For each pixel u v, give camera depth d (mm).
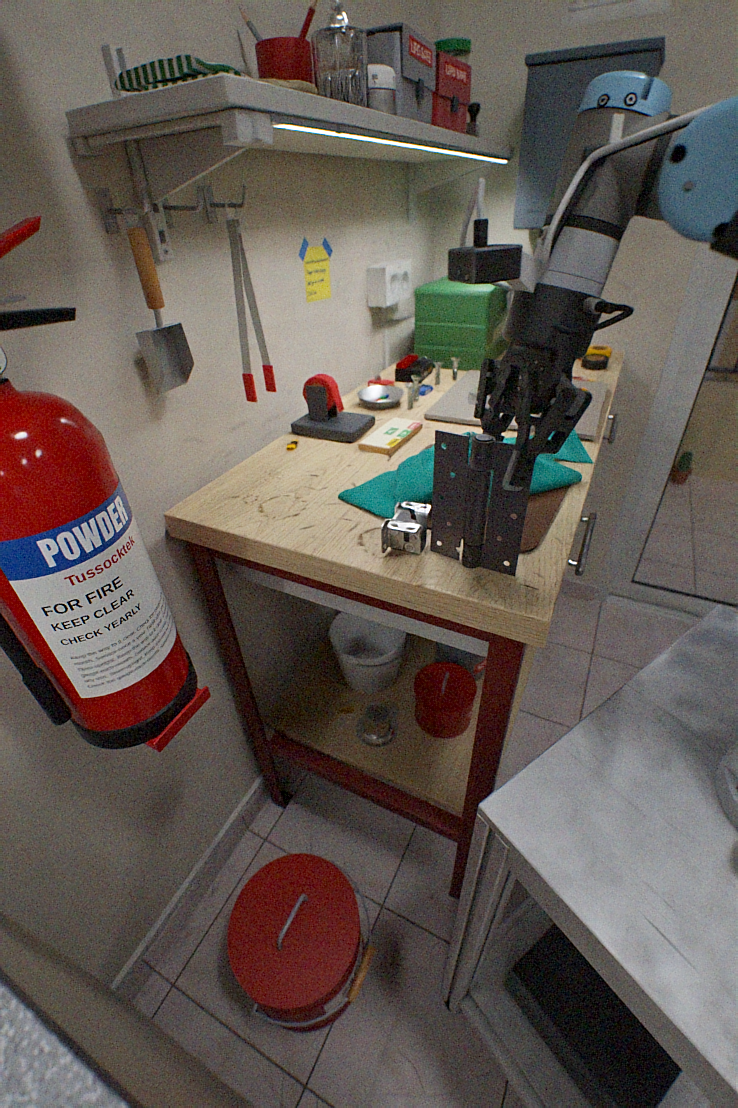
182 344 622
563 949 741
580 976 712
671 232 1101
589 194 348
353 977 830
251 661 1017
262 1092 793
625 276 1188
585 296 373
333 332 999
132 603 484
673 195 245
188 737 887
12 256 461
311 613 1210
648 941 354
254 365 811
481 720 646
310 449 836
